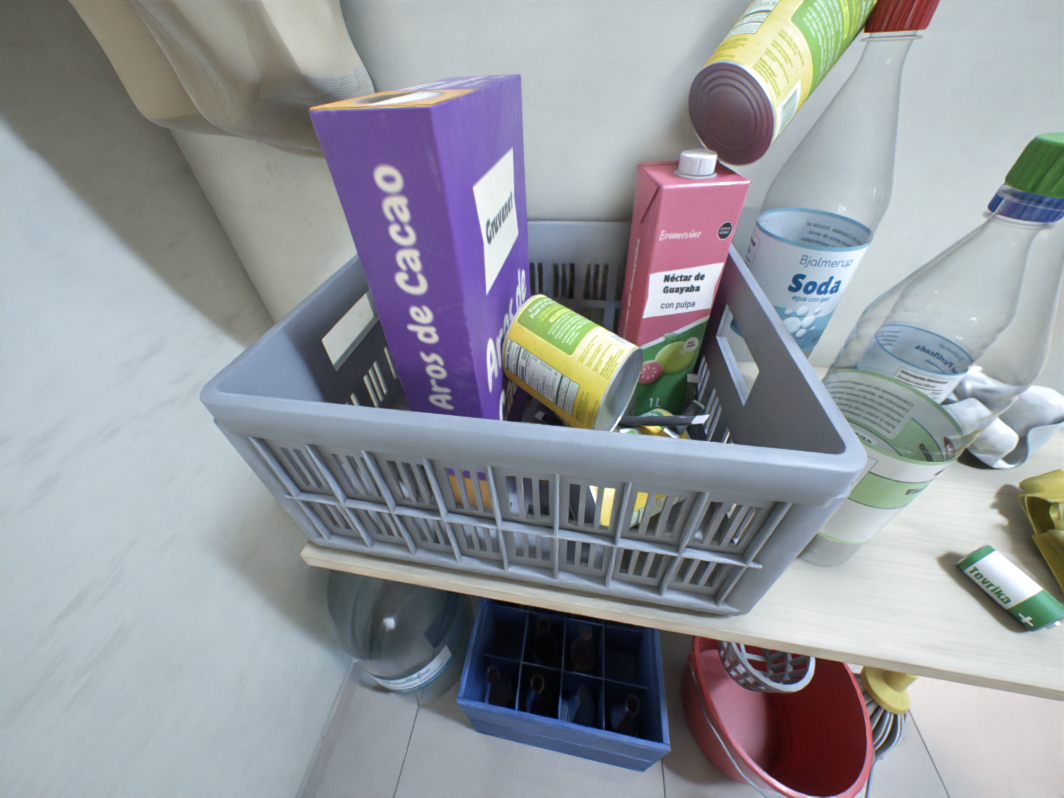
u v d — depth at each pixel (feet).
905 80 0.997
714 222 0.899
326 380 1.047
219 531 1.719
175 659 1.559
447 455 0.665
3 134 1.022
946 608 0.894
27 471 1.105
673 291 1.009
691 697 2.423
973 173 1.091
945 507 1.079
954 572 0.951
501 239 0.888
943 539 1.013
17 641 1.106
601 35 1.047
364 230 0.625
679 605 0.875
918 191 1.140
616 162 1.231
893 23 0.758
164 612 1.505
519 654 2.981
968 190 1.118
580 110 1.161
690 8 0.984
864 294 1.353
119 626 1.356
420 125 0.506
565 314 0.926
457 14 1.072
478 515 0.823
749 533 0.691
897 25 0.754
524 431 0.607
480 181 0.711
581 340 0.860
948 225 1.180
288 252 1.669
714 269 0.975
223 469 1.720
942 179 1.112
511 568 0.929
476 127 0.663
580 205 1.333
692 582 0.851
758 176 1.187
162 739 1.527
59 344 1.157
